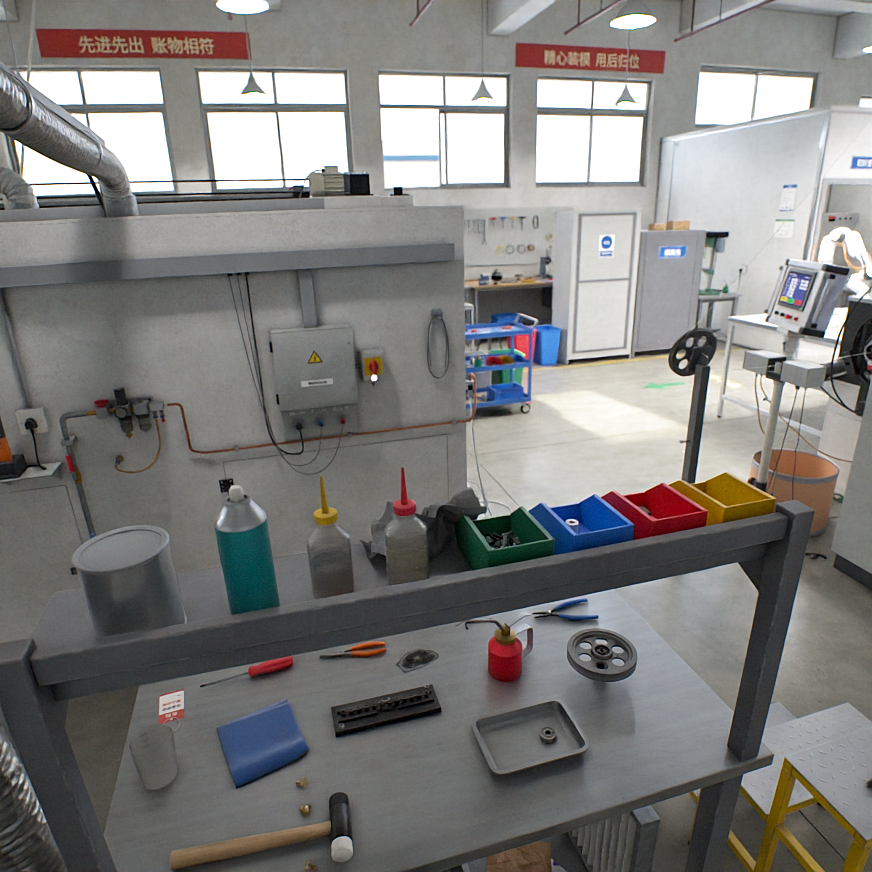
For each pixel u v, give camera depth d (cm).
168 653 70.2
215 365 223.2
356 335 233.9
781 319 401.2
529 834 97.7
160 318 212.5
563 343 738.4
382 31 759.1
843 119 642.7
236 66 729.0
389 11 753.5
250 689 130.1
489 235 884.6
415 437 255.4
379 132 799.0
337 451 247.9
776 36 902.4
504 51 806.5
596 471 434.4
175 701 127.0
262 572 77.4
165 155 751.5
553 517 91.1
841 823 120.4
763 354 318.5
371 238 223.1
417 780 107.6
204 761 112.5
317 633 74.9
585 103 873.8
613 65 851.5
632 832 127.6
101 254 200.6
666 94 887.1
